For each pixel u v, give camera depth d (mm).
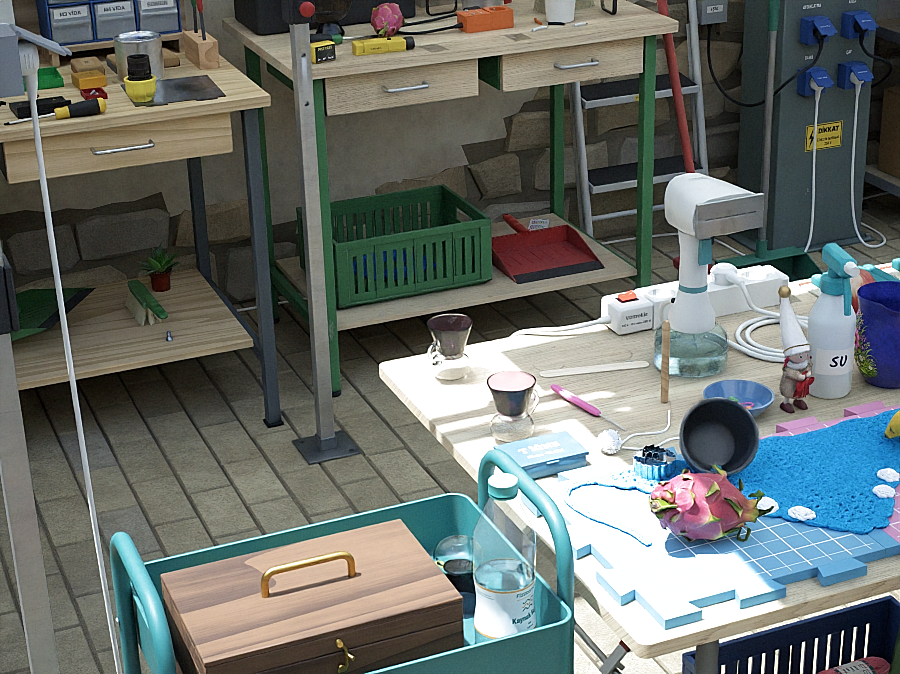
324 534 1837
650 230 4087
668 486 1754
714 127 4846
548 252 4249
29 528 1982
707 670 1829
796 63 4476
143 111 3356
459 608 1615
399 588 1629
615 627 1682
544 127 4604
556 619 1690
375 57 3634
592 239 4381
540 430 2068
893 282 2172
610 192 4777
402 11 3963
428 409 2131
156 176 4217
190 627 1576
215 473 3575
